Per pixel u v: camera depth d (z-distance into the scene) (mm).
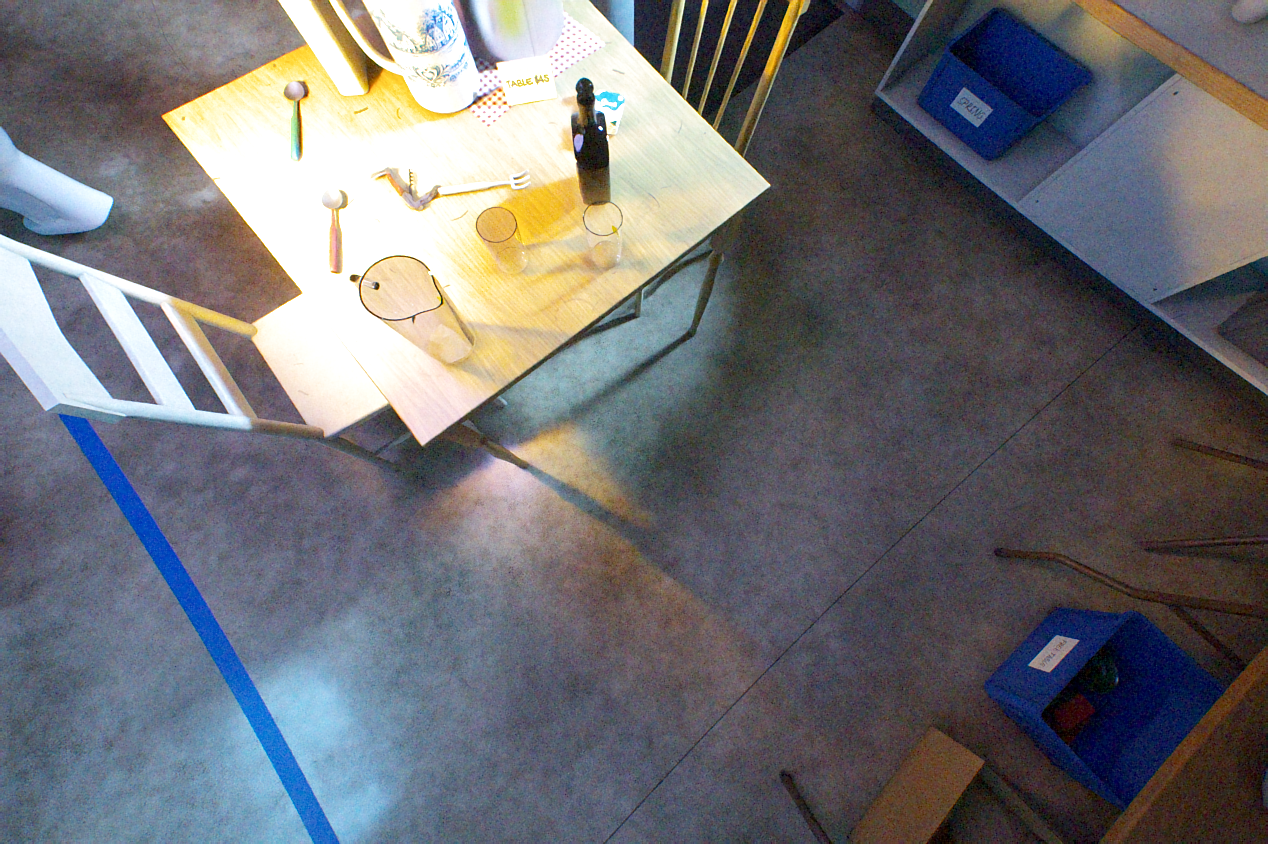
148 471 1552
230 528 1509
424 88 944
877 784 1358
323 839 1314
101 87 1910
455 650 1425
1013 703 1308
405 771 1351
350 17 885
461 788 1341
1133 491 1574
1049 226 1689
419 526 1514
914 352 1689
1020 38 1679
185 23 1995
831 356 1682
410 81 944
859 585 1486
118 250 1743
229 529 1509
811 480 1568
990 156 1739
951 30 1851
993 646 1451
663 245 934
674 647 1433
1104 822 1352
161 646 1427
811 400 1639
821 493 1557
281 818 1326
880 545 1518
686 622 1451
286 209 939
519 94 999
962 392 1653
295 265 909
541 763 1356
